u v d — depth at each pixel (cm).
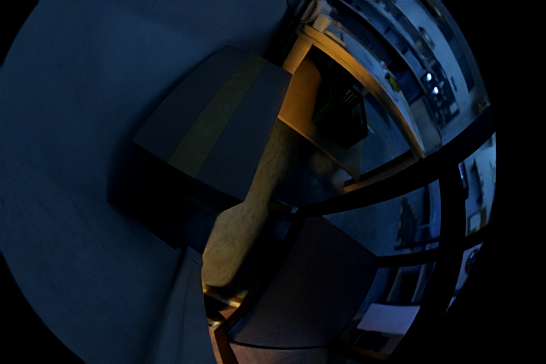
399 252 77.2
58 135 11.3
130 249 21.3
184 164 22.4
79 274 5.6
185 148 23.3
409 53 94.1
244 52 37.0
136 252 22.2
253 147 26.2
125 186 39.1
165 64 26.8
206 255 53.3
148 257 24.2
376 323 29.0
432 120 118.2
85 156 19.4
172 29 20.7
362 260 46.4
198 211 59.1
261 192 68.4
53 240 5.2
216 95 28.5
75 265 6.1
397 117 33.7
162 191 58.2
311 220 48.1
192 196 39.5
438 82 74.4
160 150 22.2
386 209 87.9
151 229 45.9
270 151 77.3
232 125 26.8
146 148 21.7
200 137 24.5
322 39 32.9
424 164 13.2
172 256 35.8
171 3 15.0
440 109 100.3
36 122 6.0
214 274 50.8
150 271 19.2
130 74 20.3
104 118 20.4
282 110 71.1
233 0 25.5
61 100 9.5
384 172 54.1
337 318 32.9
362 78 34.4
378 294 56.7
